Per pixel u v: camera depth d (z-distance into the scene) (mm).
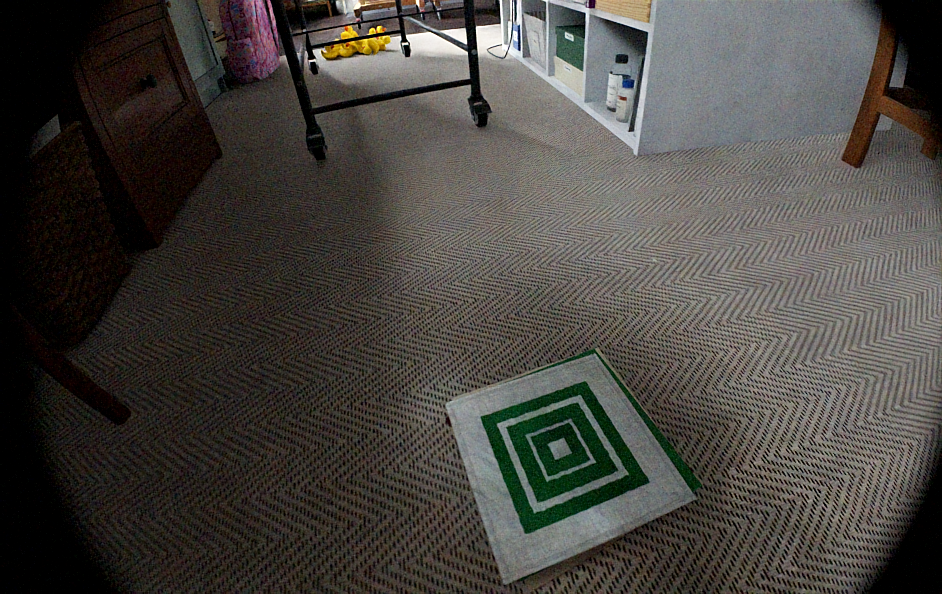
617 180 946
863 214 791
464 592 369
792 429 463
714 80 947
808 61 956
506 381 547
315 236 854
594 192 911
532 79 1630
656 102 956
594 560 383
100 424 526
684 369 543
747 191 879
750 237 752
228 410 540
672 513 408
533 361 571
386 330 635
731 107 1001
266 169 1147
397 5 1976
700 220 803
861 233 742
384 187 999
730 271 684
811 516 386
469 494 441
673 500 414
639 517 405
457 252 777
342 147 1219
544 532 402
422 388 550
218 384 575
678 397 512
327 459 481
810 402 486
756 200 849
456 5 3986
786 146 1051
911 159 989
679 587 356
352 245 819
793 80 983
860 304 602
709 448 457
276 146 1281
